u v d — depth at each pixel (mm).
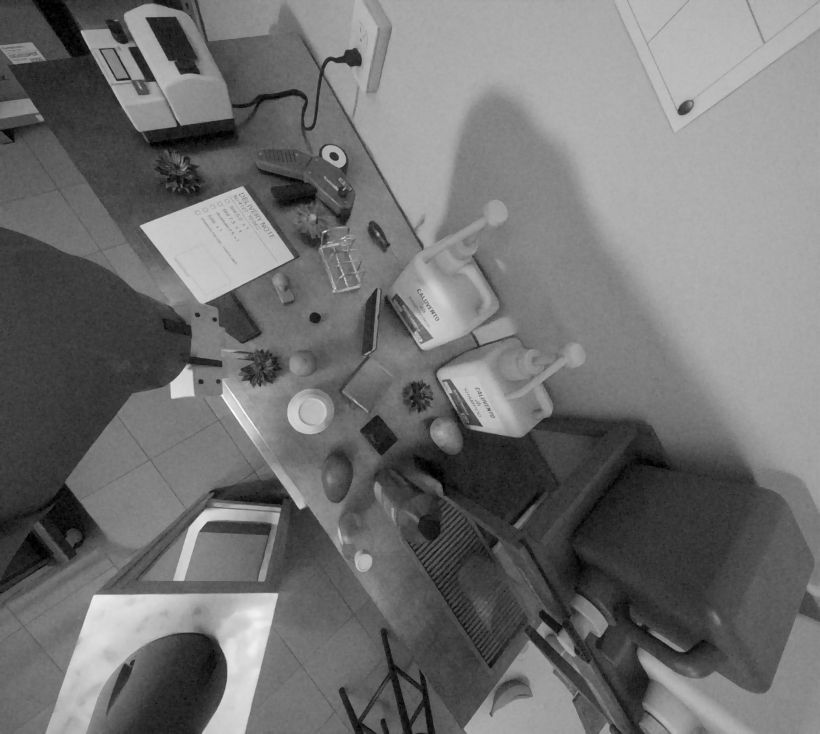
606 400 577
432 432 689
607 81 340
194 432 1299
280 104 686
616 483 502
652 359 465
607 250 434
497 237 581
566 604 454
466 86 473
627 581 381
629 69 321
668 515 406
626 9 299
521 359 514
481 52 430
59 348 158
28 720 1037
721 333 378
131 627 611
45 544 980
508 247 573
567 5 333
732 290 348
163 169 567
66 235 1216
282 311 639
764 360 358
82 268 175
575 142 396
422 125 584
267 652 1308
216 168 622
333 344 670
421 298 586
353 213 722
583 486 458
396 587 662
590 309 504
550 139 417
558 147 415
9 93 1103
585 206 427
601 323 501
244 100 658
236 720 657
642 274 414
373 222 712
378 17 513
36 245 174
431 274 534
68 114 542
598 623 387
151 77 516
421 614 676
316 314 641
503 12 384
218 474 1315
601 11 315
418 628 670
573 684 610
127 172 565
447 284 543
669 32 285
